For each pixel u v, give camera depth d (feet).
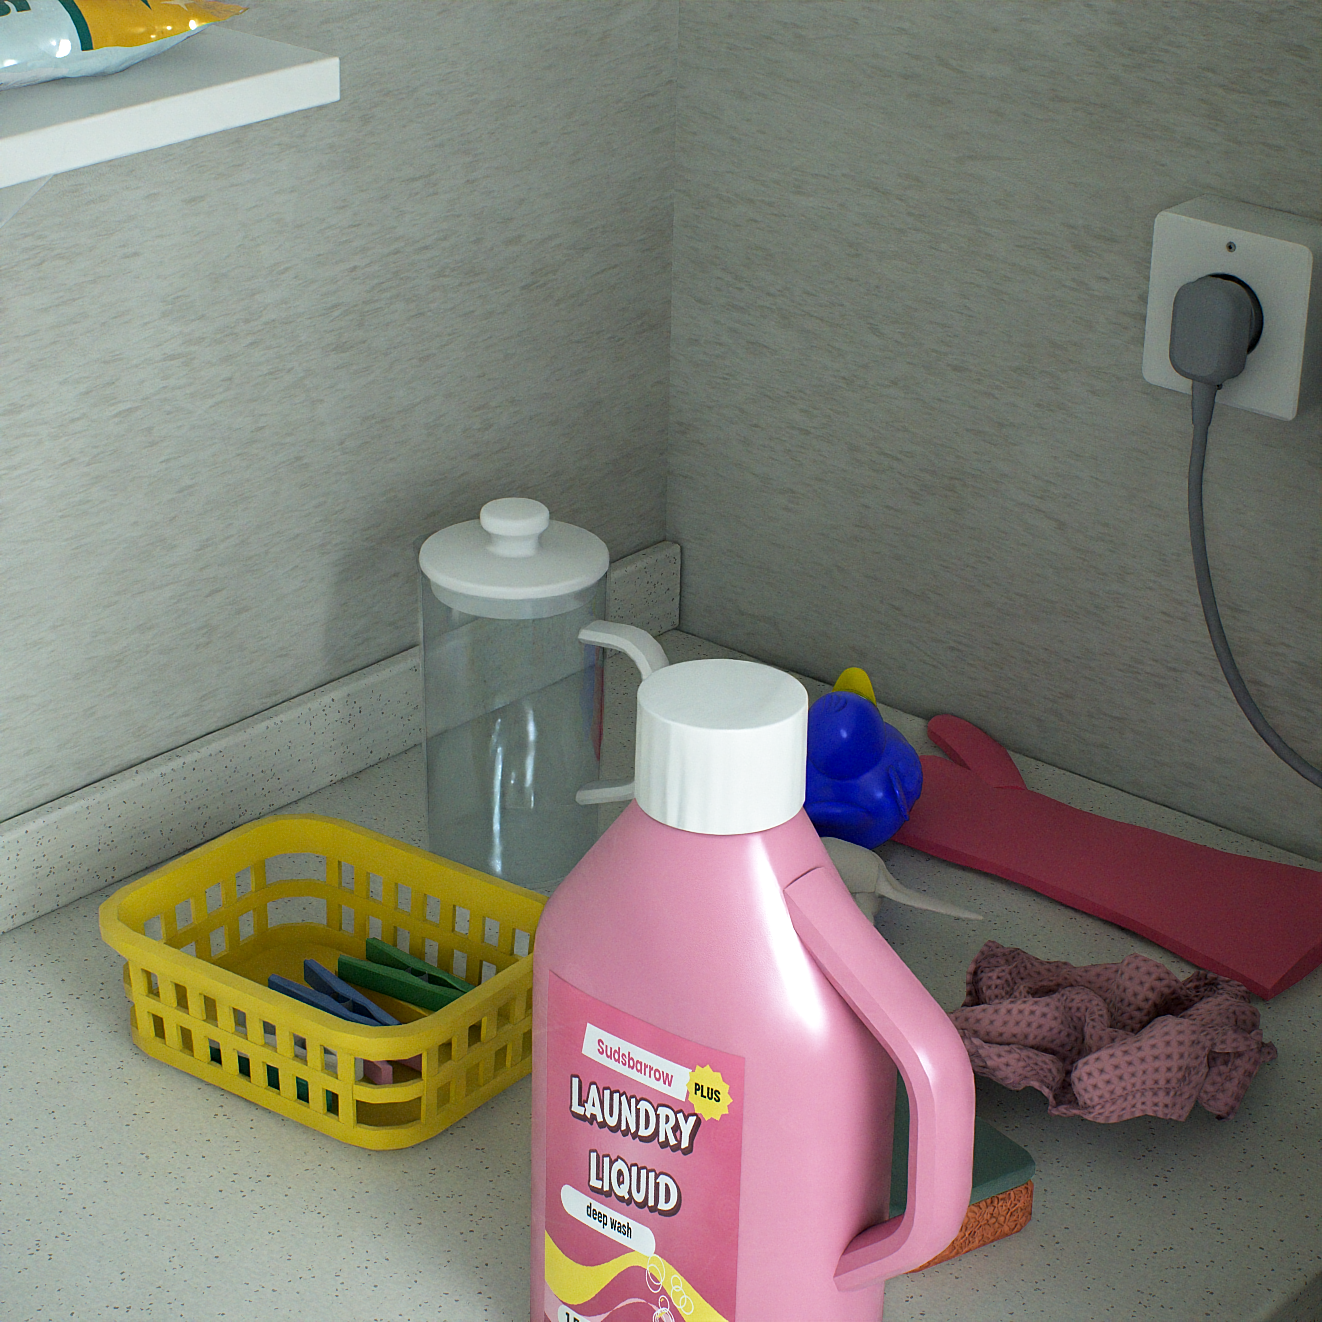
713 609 6.149
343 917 5.175
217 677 5.371
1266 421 5.255
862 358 5.744
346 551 5.520
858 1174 3.866
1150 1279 4.351
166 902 4.843
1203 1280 4.352
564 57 5.585
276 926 5.048
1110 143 5.287
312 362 5.332
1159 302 5.165
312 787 5.541
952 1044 3.737
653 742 3.752
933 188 5.538
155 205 4.983
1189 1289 4.333
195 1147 4.582
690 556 6.147
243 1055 4.699
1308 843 5.446
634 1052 3.860
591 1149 3.962
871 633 5.918
